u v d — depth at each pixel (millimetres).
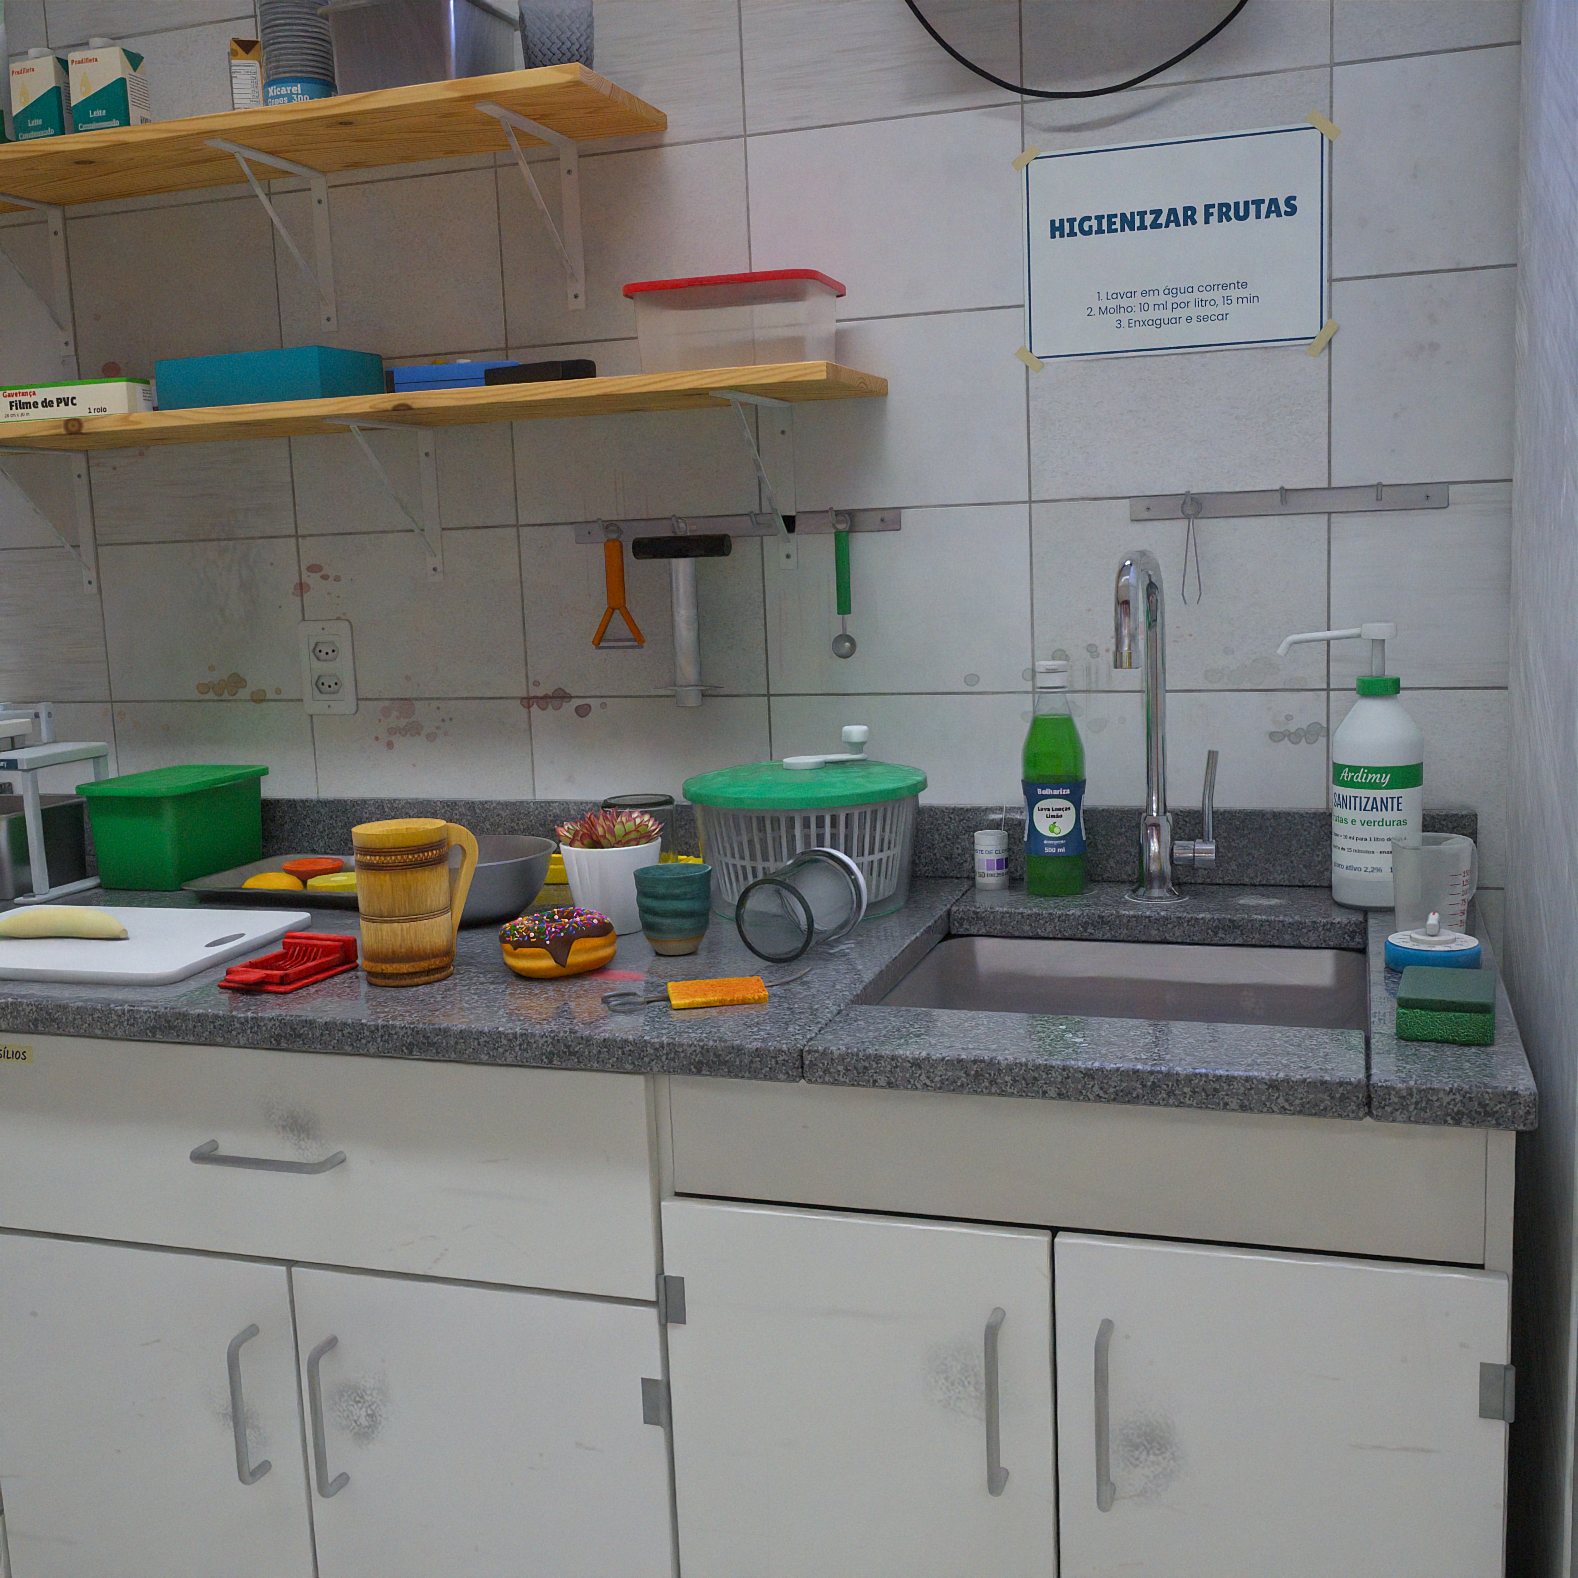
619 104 1727
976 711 1830
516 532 1971
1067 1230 1318
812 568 1864
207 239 2042
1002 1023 1286
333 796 2103
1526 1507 1397
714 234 1843
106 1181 1503
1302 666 1716
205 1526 1527
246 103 1908
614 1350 1364
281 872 1898
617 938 1618
